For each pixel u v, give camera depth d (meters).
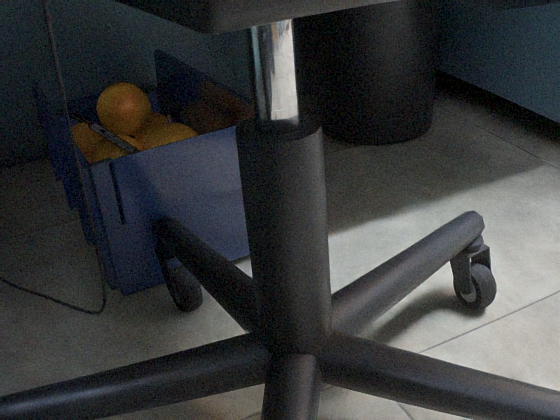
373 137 1.053
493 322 0.658
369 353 0.455
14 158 1.114
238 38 1.192
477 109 1.173
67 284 0.782
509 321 0.656
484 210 0.857
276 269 0.424
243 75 1.228
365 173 0.978
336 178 0.971
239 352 0.467
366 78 0.999
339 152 1.050
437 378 0.436
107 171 0.668
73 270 0.808
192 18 0.234
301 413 0.416
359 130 1.052
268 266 0.426
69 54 1.080
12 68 1.048
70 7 1.046
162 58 1.031
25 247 0.867
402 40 0.966
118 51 1.113
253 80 0.382
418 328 0.663
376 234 0.827
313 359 0.456
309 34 1.026
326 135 1.114
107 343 0.679
